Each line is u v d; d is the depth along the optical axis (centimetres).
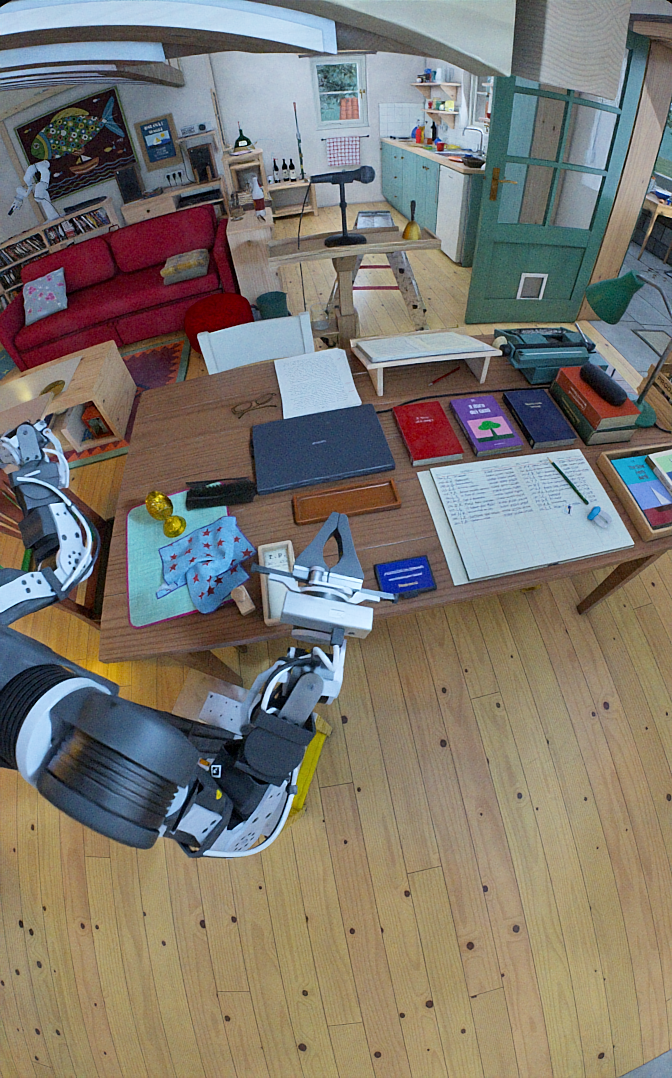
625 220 189.8
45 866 105.7
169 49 53.9
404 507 87.7
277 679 38.4
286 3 15.9
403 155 335.0
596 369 90.8
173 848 112.2
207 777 34.7
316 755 116.3
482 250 210.3
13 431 49.4
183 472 98.3
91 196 310.8
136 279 261.4
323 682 39.1
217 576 80.6
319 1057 71.5
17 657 26.1
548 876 99.3
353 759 126.7
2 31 16.4
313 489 92.1
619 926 85.1
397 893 102.3
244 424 105.7
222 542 82.2
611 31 14.4
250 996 84.6
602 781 113.1
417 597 76.6
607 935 84.3
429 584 76.2
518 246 208.5
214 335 115.8
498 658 140.7
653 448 88.4
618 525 80.1
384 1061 69.7
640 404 96.8
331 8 15.8
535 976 81.2
